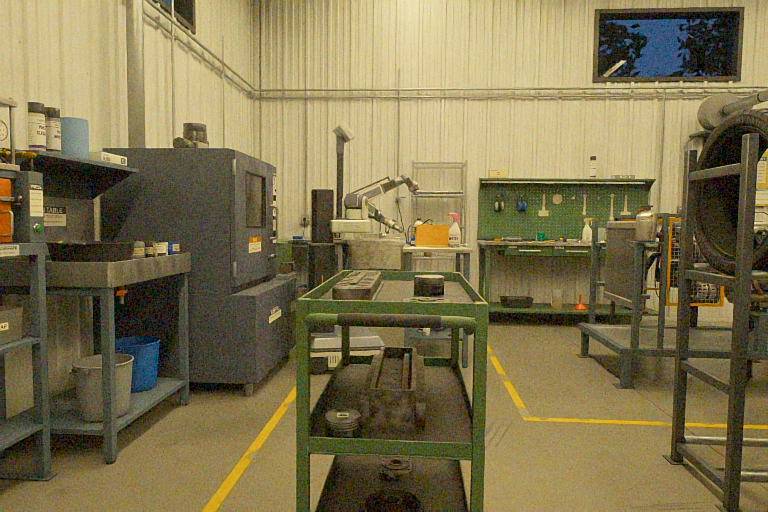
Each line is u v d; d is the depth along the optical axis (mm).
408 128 6009
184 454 2397
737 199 2419
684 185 2305
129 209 3142
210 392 3271
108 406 2272
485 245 5523
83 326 3058
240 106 5692
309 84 6055
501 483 2160
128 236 3153
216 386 3392
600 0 5782
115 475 2193
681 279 2319
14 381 2536
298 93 6067
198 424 2753
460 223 5959
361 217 3656
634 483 2172
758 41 5677
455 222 4097
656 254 3941
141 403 2622
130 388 2500
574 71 5845
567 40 5831
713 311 5899
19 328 2054
